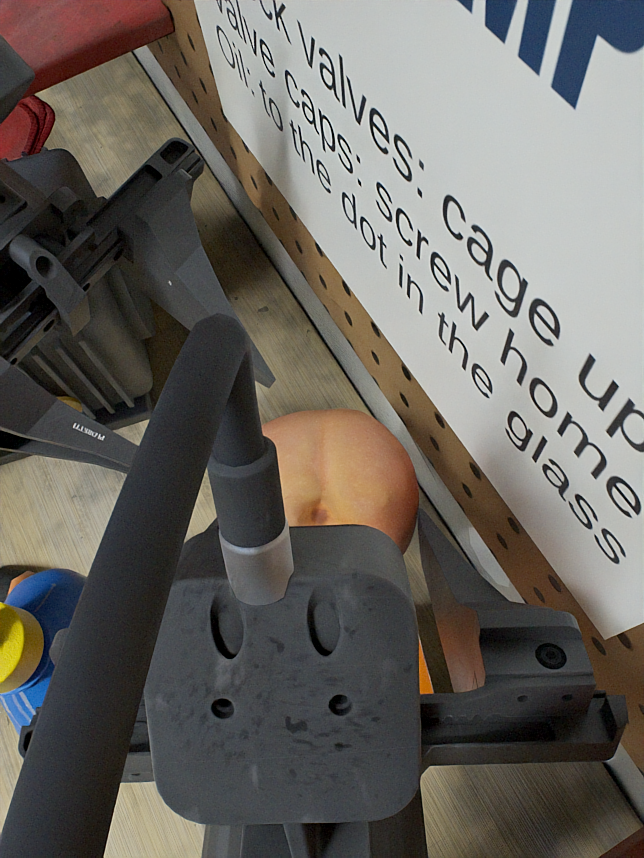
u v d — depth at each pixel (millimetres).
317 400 497
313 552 120
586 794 387
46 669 279
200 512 470
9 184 239
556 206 134
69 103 636
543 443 194
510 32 121
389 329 273
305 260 348
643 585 182
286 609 111
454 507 420
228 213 571
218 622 114
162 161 276
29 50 340
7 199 231
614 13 99
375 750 115
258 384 506
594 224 126
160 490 63
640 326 129
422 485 469
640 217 114
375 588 109
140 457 66
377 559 117
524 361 180
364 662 112
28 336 248
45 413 233
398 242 218
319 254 317
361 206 233
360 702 114
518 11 116
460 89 144
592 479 178
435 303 216
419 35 148
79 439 237
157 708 115
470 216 167
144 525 60
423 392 277
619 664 229
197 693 114
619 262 125
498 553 294
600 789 388
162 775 118
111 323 412
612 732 185
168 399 71
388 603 110
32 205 238
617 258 125
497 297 175
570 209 130
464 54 136
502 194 149
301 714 114
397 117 176
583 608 231
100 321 403
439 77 149
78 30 343
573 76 112
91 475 486
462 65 139
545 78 118
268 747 116
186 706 115
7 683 256
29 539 471
